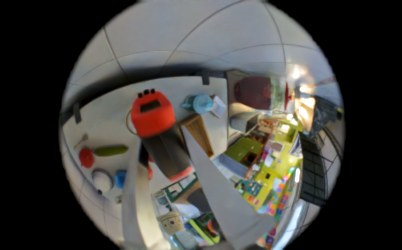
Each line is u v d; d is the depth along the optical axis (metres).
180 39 0.140
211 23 0.083
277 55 0.157
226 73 0.521
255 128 3.434
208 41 0.166
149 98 0.069
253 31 0.084
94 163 0.148
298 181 2.178
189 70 0.489
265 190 4.345
